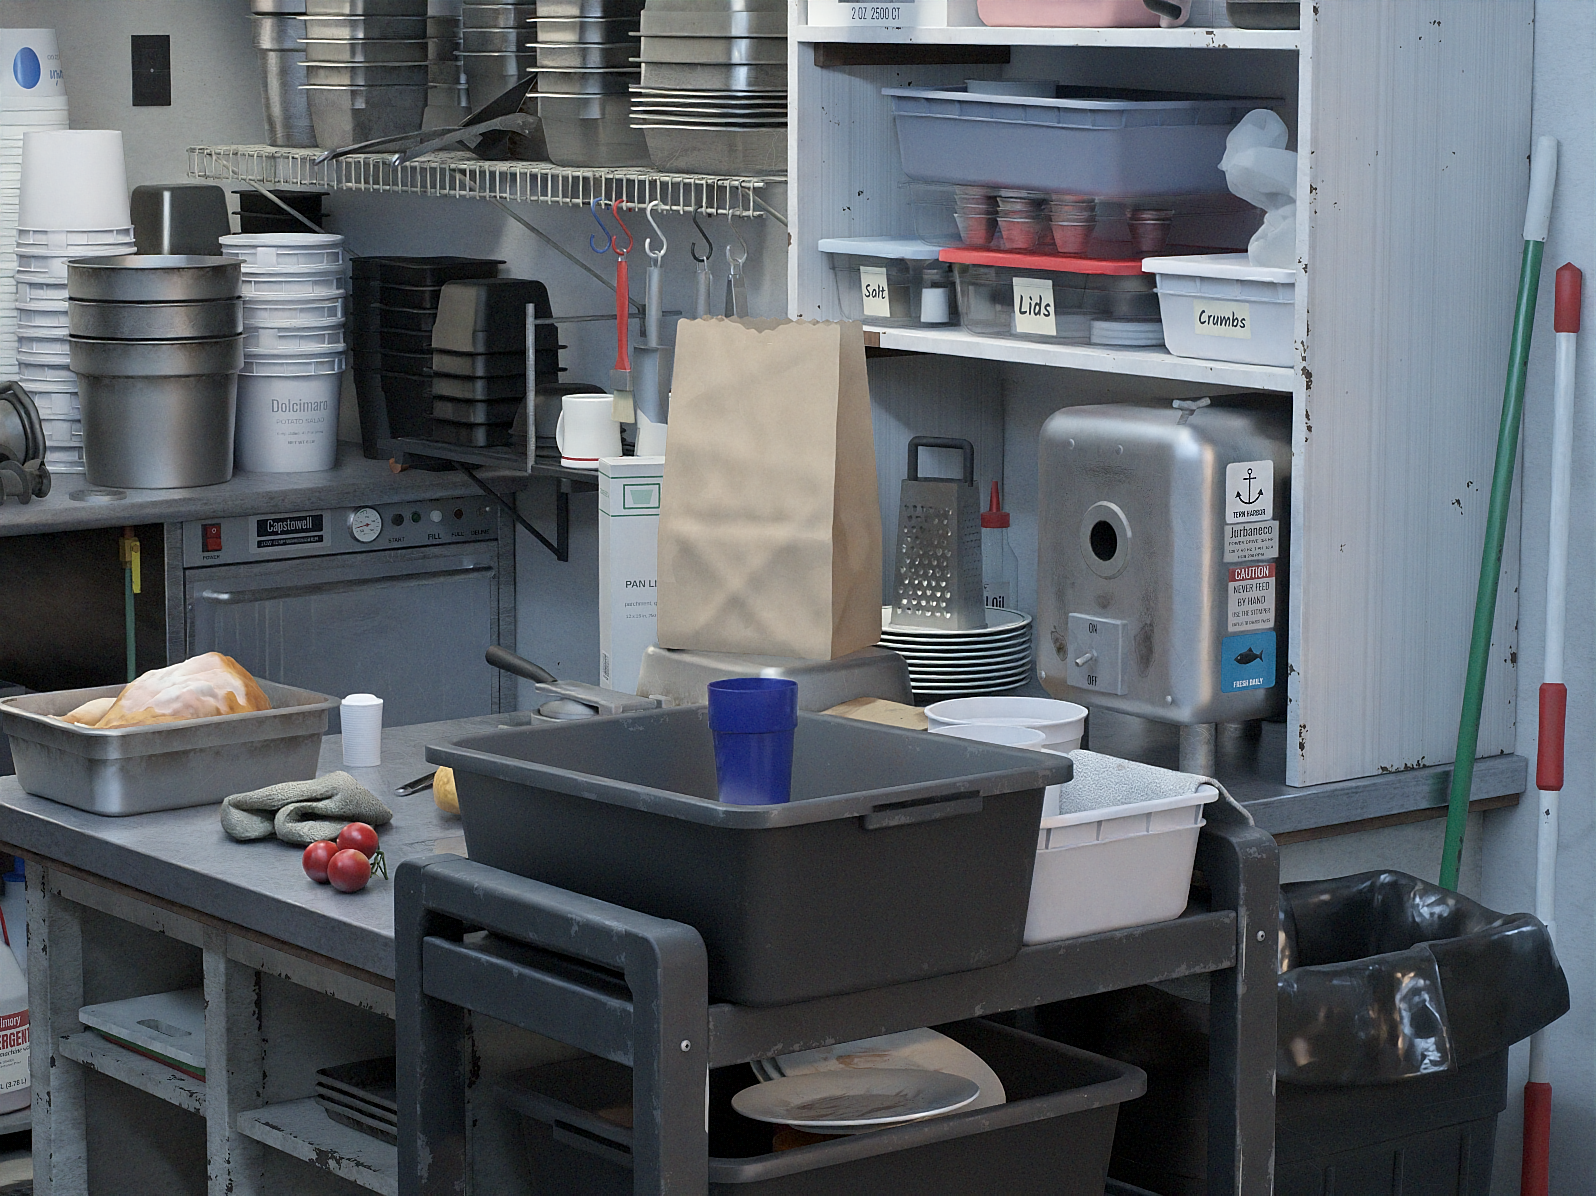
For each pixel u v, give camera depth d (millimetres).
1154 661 4474
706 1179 3474
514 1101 3753
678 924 3464
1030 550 5362
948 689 5031
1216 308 4578
